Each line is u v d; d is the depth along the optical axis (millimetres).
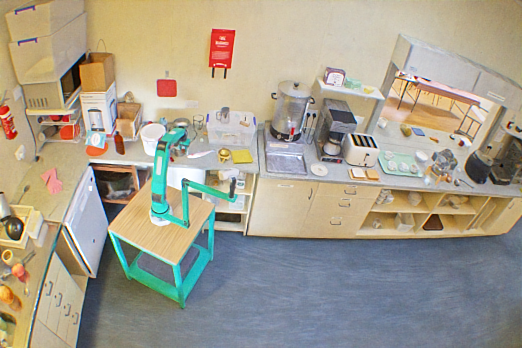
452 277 3052
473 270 3145
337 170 2665
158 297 2533
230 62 2401
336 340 2461
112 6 1987
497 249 3435
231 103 2732
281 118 2492
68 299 1932
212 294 2649
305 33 2292
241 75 2543
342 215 2928
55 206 1948
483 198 3045
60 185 2078
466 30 2156
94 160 2353
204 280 2736
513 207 3104
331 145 2617
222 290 2693
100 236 2654
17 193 1945
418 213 3278
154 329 2312
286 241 3179
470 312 2711
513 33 2072
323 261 3060
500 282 3025
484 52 2290
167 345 2234
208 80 2558
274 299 2699
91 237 2423
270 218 2904
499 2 1870
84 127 2621
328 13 2166
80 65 2055
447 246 3385
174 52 2350
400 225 3226
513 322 2578
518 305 2758
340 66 2503
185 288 2492
